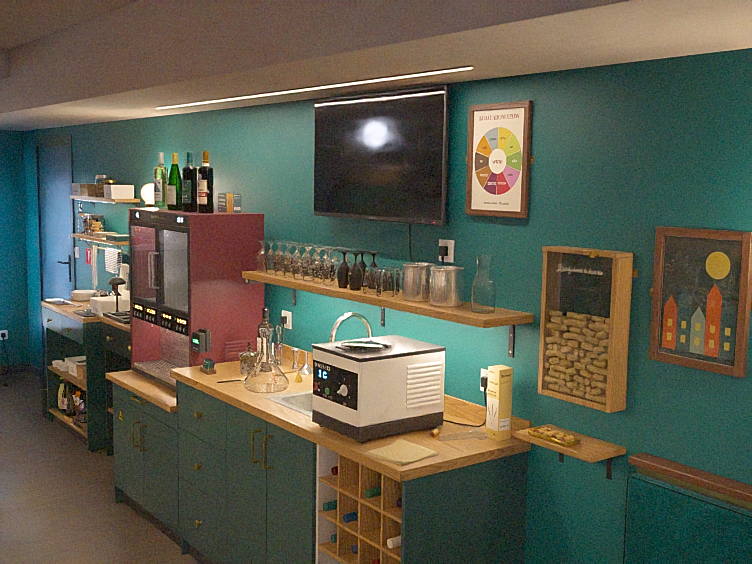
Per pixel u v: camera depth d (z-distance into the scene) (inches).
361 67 114.39
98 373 228.54
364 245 151.25
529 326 121.33
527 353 121.94
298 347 170.71
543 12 77.09
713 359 98.67
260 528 141.10
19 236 315.07
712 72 97.18
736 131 95.31
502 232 124.44
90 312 227.91
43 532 178.31
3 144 308.66
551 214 116.95
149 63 145.96
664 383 104.44
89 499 196.50
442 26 87.69
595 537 114.25
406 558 111.31
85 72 170.63
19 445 234.52
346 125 148.47
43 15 164.26
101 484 206.02
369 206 144.59
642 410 107.17
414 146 134.42
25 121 252.55
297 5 108.76
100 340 227.91
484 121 125.54
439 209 130.62
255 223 171.81
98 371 228.48
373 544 117.48
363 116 144.46
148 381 183.83
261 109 176.72
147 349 192.70
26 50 200.50
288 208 170.65
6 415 263.11
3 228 311.59
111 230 247.89
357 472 125.12
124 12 153.16
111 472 214.33
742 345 95.24
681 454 103.18
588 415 113.94
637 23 79.80
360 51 99.92
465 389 132.65
